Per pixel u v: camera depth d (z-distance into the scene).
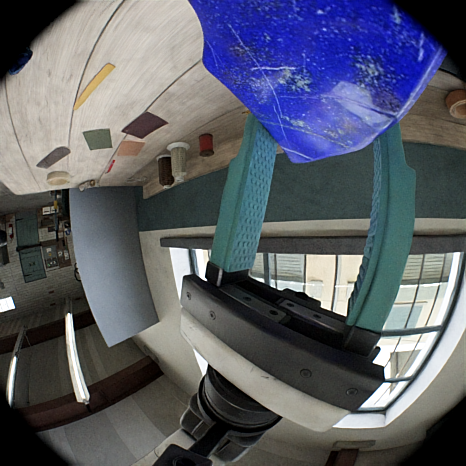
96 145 0.267
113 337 0.706
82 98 0.110
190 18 0.057
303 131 0.059
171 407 1.007
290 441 0.530
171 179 0.491
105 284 0.729
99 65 0.074
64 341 1.454
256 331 0.057
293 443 0.516
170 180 0.489
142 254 0.967
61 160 0.240
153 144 0.376
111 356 1.595
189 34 0.083
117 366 1.435
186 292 0.088
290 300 0.085
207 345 0.074
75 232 0.587
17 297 1.259
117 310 0.770
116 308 0.767
